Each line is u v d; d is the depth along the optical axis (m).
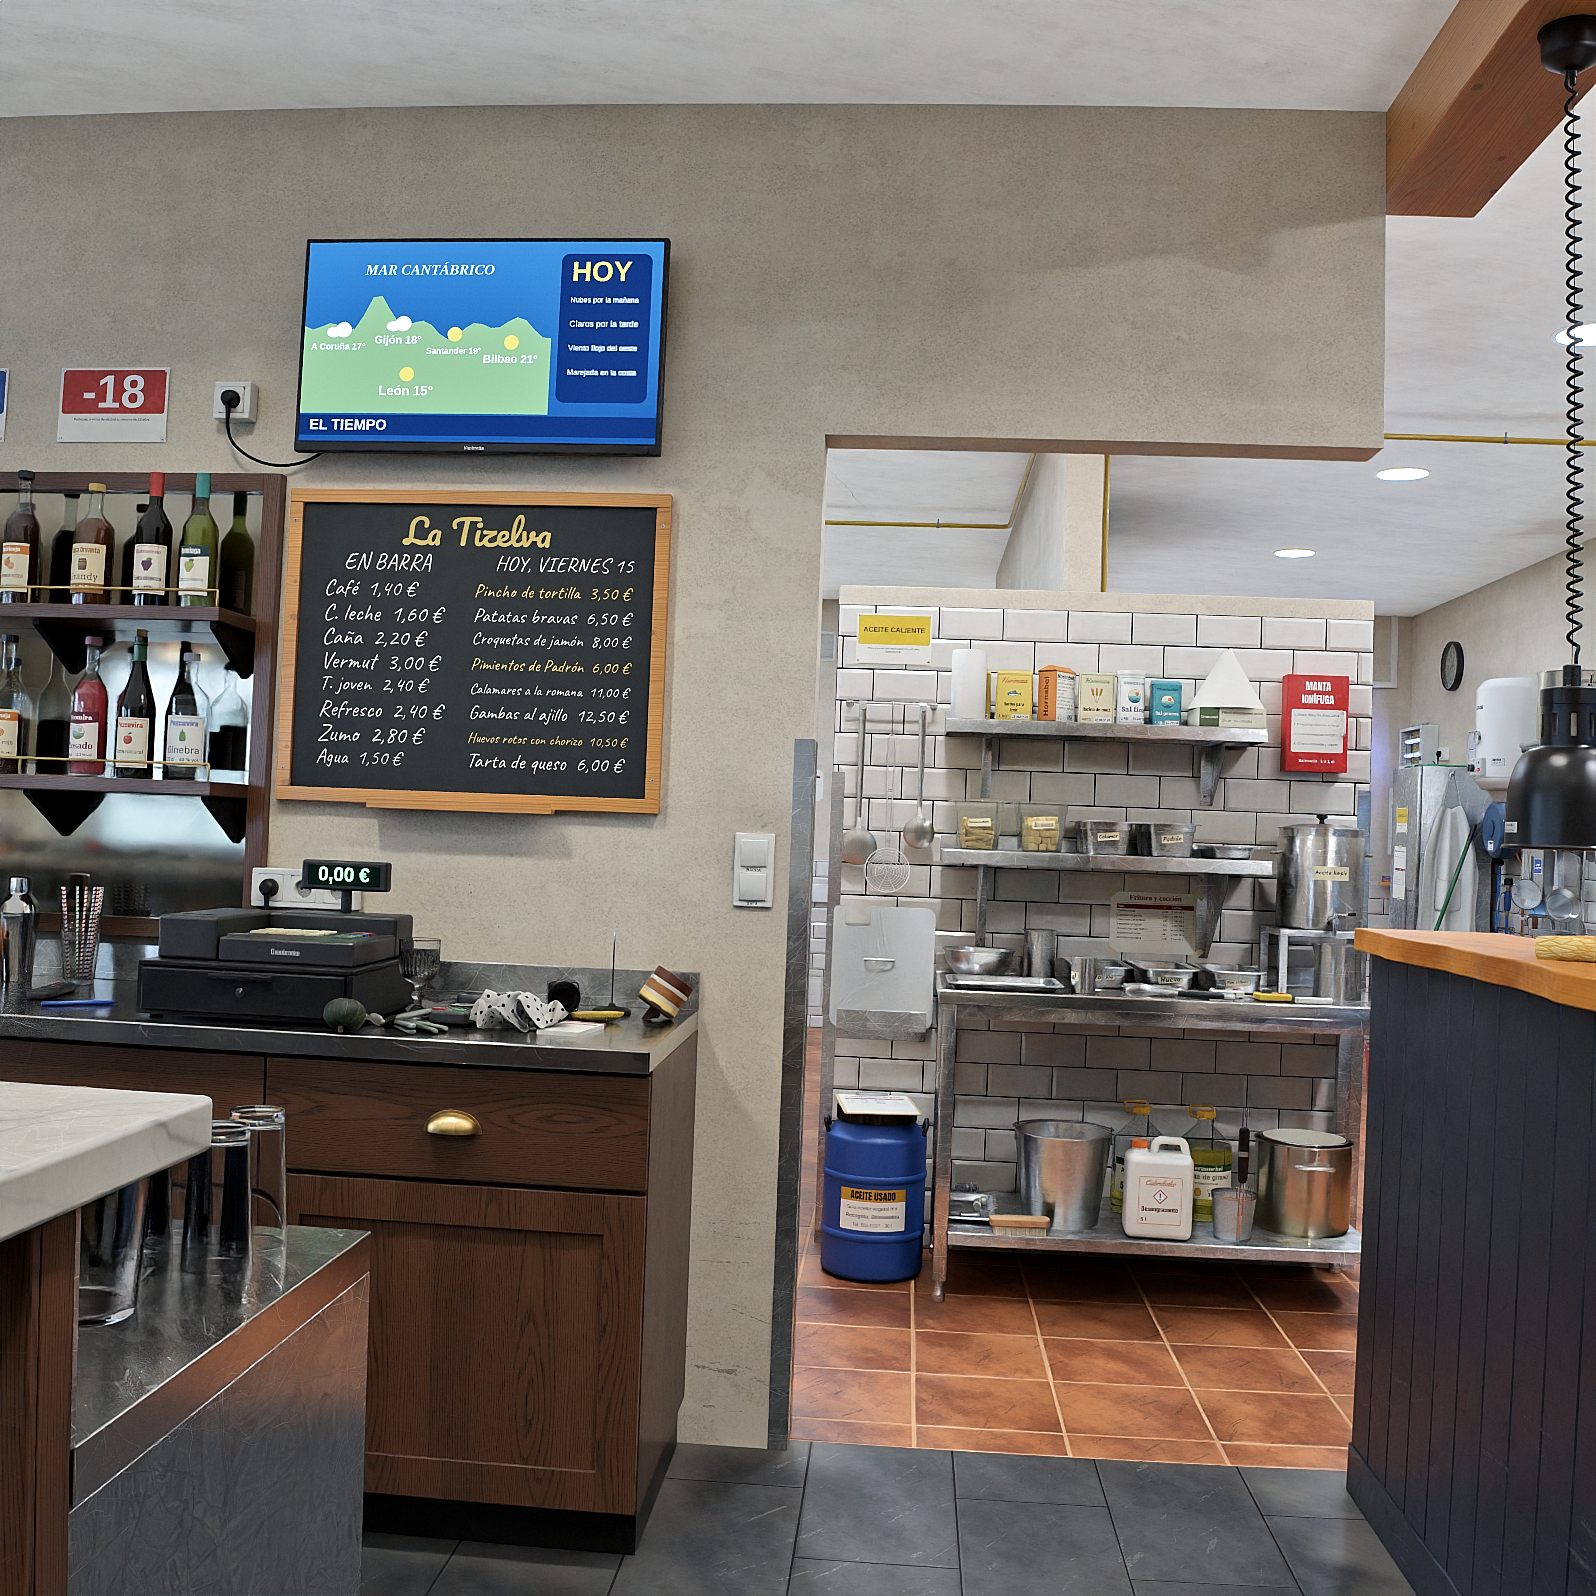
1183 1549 2.780
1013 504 7.191
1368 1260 3.015
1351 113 3.186
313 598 3.312
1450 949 2.577
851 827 4.884
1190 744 4.805
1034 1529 2.850
